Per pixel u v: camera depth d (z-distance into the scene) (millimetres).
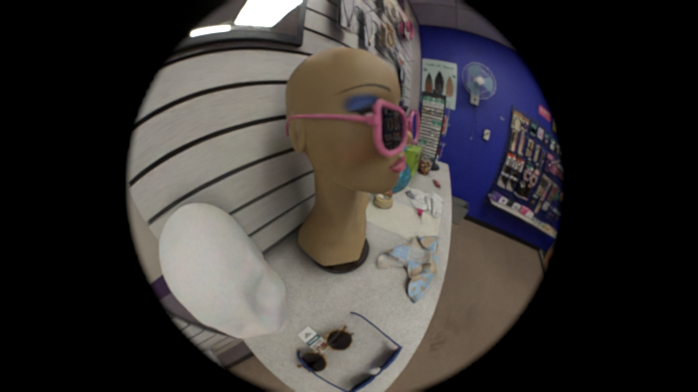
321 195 239
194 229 73
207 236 79
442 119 679
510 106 599
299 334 157
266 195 280
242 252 106
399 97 132
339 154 134
